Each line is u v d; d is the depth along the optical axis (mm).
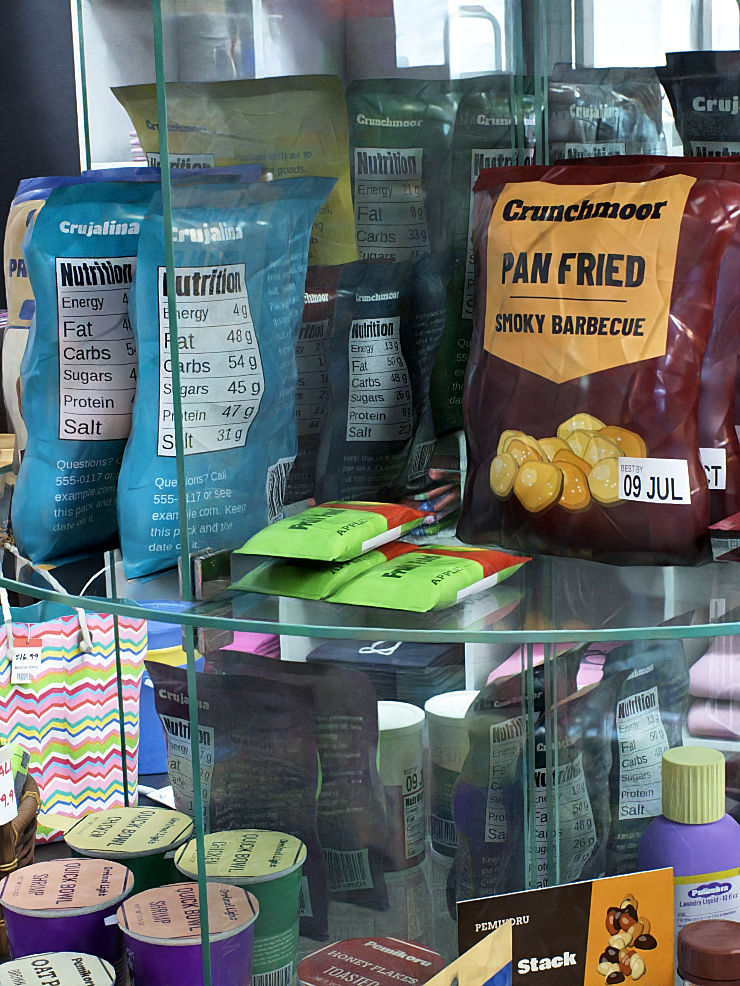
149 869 1413
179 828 1445
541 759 1380
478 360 1047
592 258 996
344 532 946
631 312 992
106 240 1046
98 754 3053
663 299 986
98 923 1315
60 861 1388
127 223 1050
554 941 1229
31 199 1306
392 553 988
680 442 990
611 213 999
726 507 1053
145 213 967
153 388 1008
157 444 1014
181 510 958
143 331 996
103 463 1065
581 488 1008
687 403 987
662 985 1260
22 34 3939
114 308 1049
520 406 1022
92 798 3062
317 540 941
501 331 1029
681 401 985
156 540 1021
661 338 983
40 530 1056
